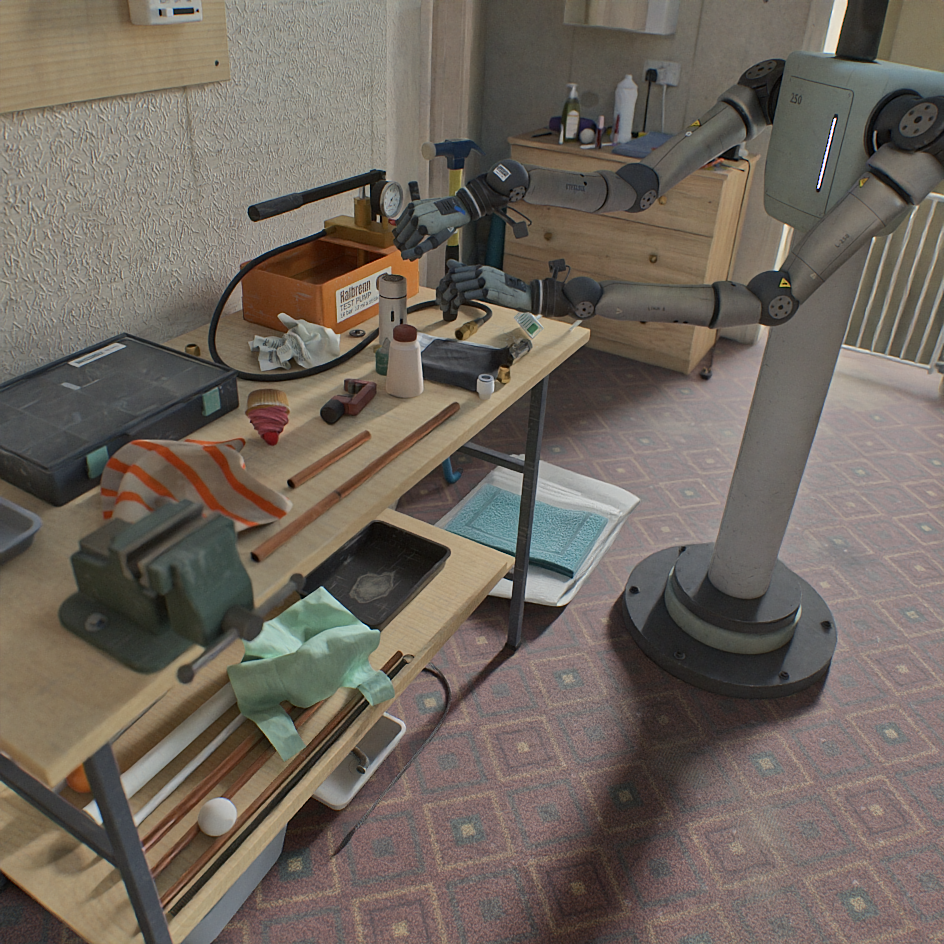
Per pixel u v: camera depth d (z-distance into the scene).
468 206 1.401
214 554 0.799
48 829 1.274
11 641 0.842
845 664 2.018
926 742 1.816
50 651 0.834
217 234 1.555
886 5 1.358
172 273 1.489
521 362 1.480
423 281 2.541
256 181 1.600
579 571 2.239
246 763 1.407
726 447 2.903
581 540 2.319
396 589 1.807
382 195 1.565
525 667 1.965
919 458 2.908
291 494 1.096
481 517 2.407
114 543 0.788
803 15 3.035
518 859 1.541
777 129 1.547
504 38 3.650
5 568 0.938
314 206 1.774
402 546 1.932
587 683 1.931
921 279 7.033
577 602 2.172
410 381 1.329
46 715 0.764
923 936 1.432
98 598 0.870
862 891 1.506
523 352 1.483
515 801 1.649
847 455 2.899
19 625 0.862
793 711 1.882
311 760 1.406
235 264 1.621
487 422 1.326
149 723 1.467
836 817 1.644
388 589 1.806
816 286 1.369
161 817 1.308
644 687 1.928
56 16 1.129
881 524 2.544
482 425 1.312
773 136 1.565
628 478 2.698
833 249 1.332
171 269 1.484
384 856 1.532
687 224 3.094
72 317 1.332
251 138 1.553
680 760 1.753
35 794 1.019
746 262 3.564
